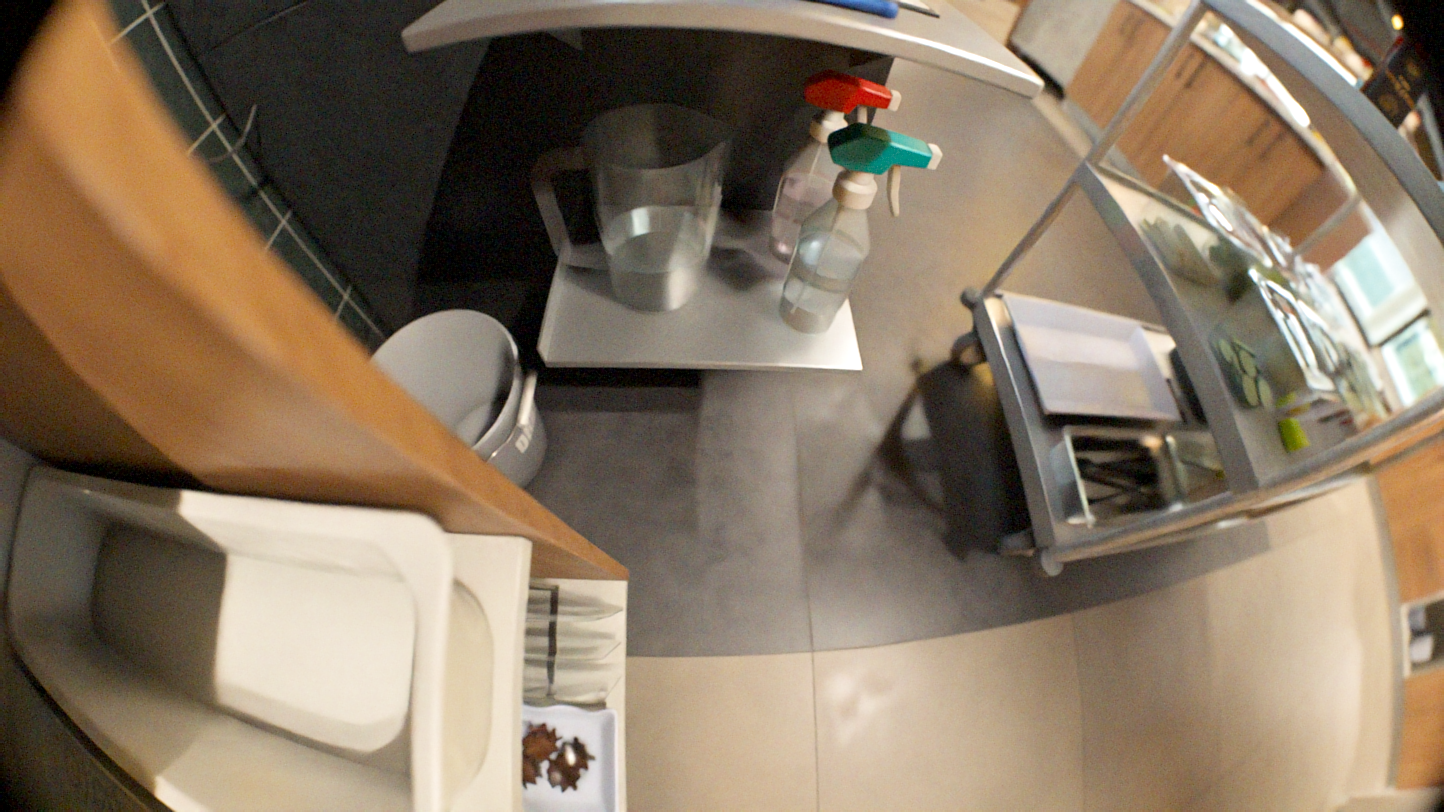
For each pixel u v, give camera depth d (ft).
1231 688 2.156
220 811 0.259
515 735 0.651
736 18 0.519
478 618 0.628
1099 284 3.844
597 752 1.599
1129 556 2.592
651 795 1.850
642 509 2.455
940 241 3.685
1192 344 1.137
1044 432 2.195
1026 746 2.037
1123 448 2.158
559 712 1.601
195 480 0.475
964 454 2.792
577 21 0.504
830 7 0.545
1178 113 3.843
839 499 2.585
